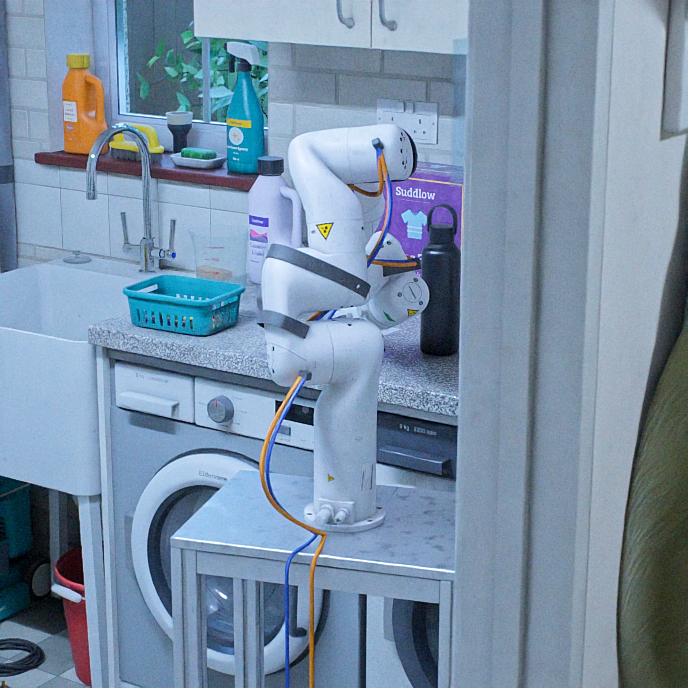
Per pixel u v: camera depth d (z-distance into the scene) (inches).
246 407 123.80
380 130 97.99
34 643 154.15
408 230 132.85
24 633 157.13
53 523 161.50
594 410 60.06
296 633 122.31
